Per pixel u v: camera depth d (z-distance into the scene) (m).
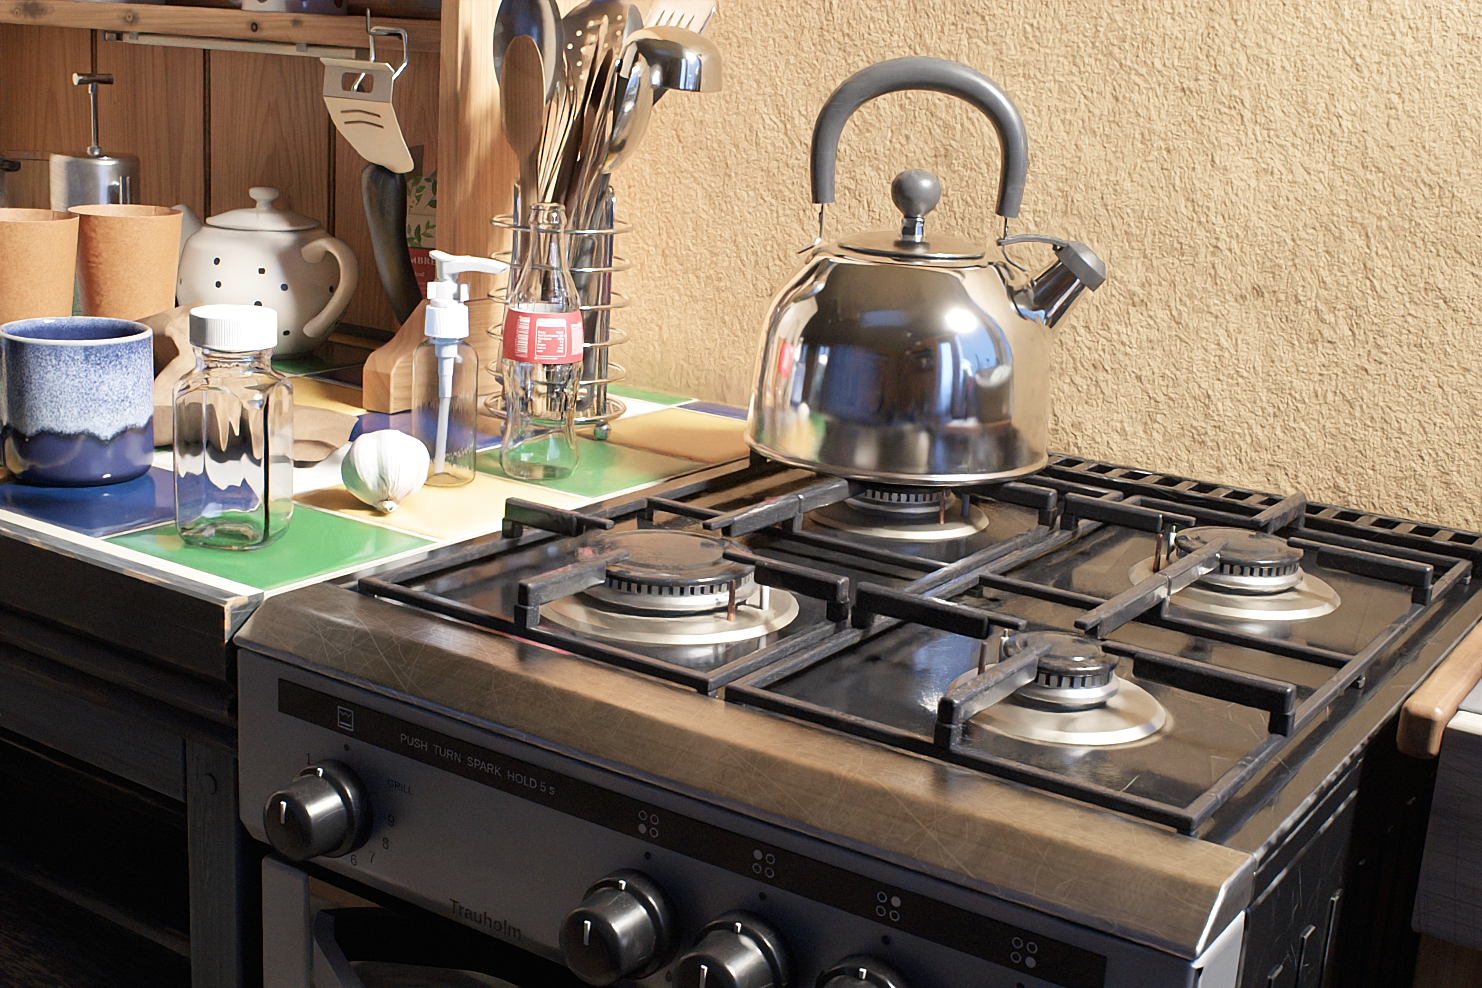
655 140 1.456
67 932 1.215
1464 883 0.803
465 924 0.857
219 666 0.913
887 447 1.102
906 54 1.322
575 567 0.899
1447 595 1.073
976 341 1.100
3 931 1.210
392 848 0.866
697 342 1.466
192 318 0.966
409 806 0.854
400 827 0.860
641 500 1.121
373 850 0.873
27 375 1.072
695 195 1.444
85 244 1.332
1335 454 1.200
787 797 0.741
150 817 1.395
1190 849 0.689
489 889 0.835
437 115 1.560
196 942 0.989
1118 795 0.718
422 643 0.863
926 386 1.095
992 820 0.707
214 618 0.908
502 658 0.849
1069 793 0.728
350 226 1.639
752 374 1.179
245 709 0.908
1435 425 1.161
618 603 0.929
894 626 0.954
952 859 0.699
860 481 1.125
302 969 0.941
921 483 1.105
